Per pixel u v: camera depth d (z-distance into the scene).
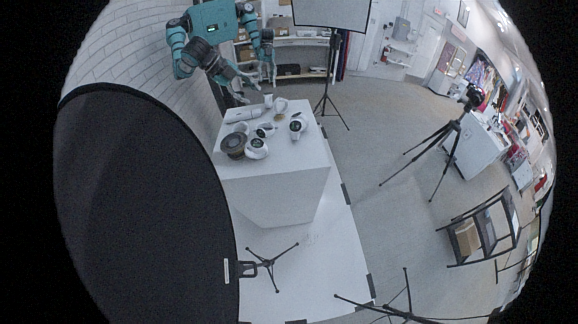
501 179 1.303
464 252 0.656
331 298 0.764
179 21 0.337
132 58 0.291
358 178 1.372
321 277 0.864
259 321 0.634
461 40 1.739
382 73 3.011
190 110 0.961
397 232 1.043
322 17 0.749
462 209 1.095
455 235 0.809
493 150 0.806
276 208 0.698
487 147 0.895
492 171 1.432
